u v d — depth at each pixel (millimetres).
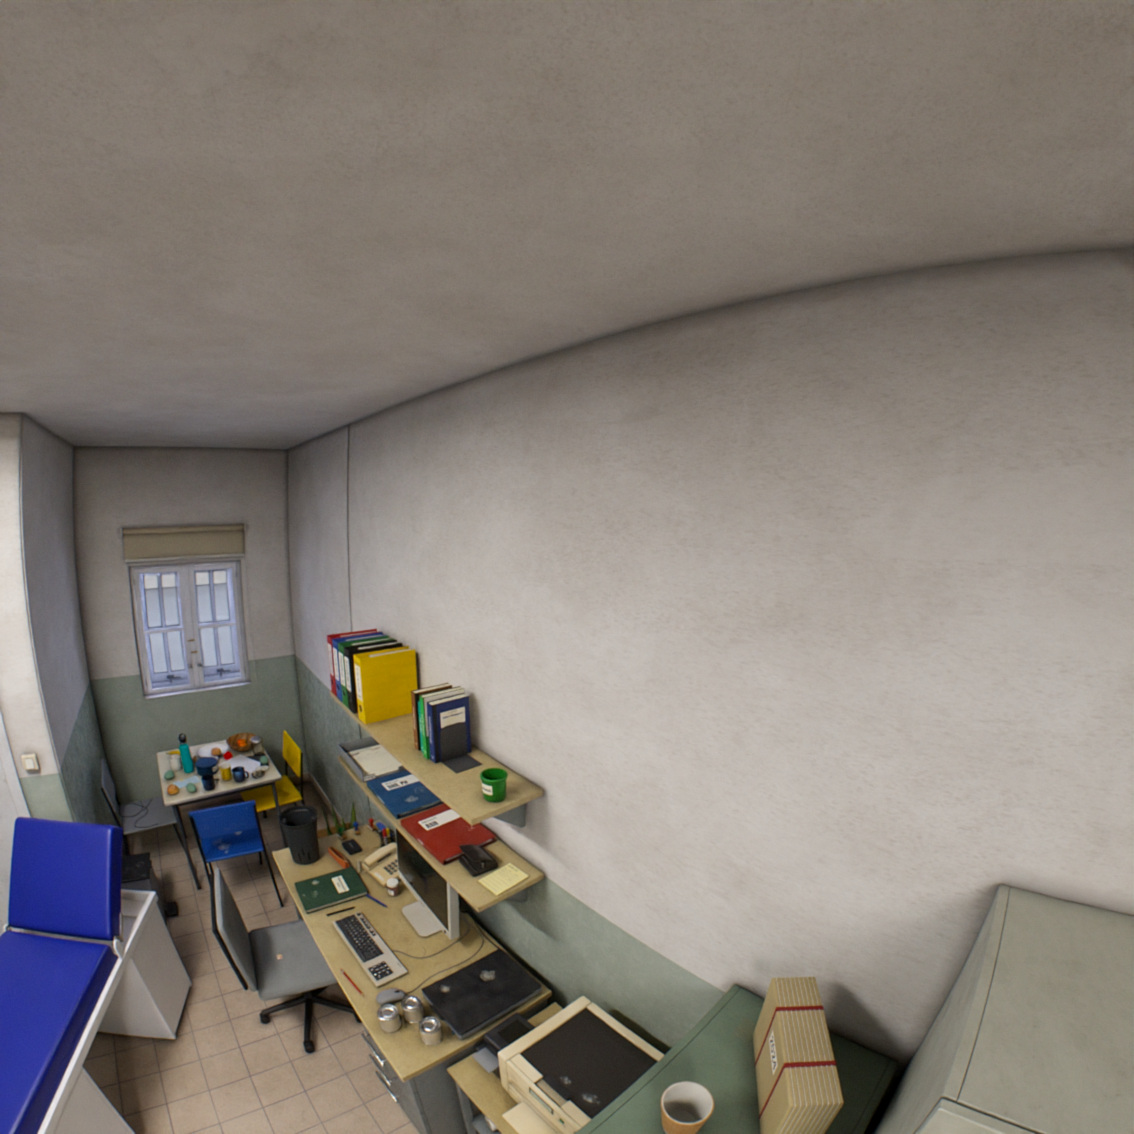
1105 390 533
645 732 1261
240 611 3743
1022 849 619
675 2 295
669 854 1210
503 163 556
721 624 1093
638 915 1293
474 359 1514
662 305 1054
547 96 431
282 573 3926
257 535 3762
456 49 355
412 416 2121
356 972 1521
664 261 838
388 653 2097
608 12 313
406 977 1537
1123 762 511
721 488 1079
